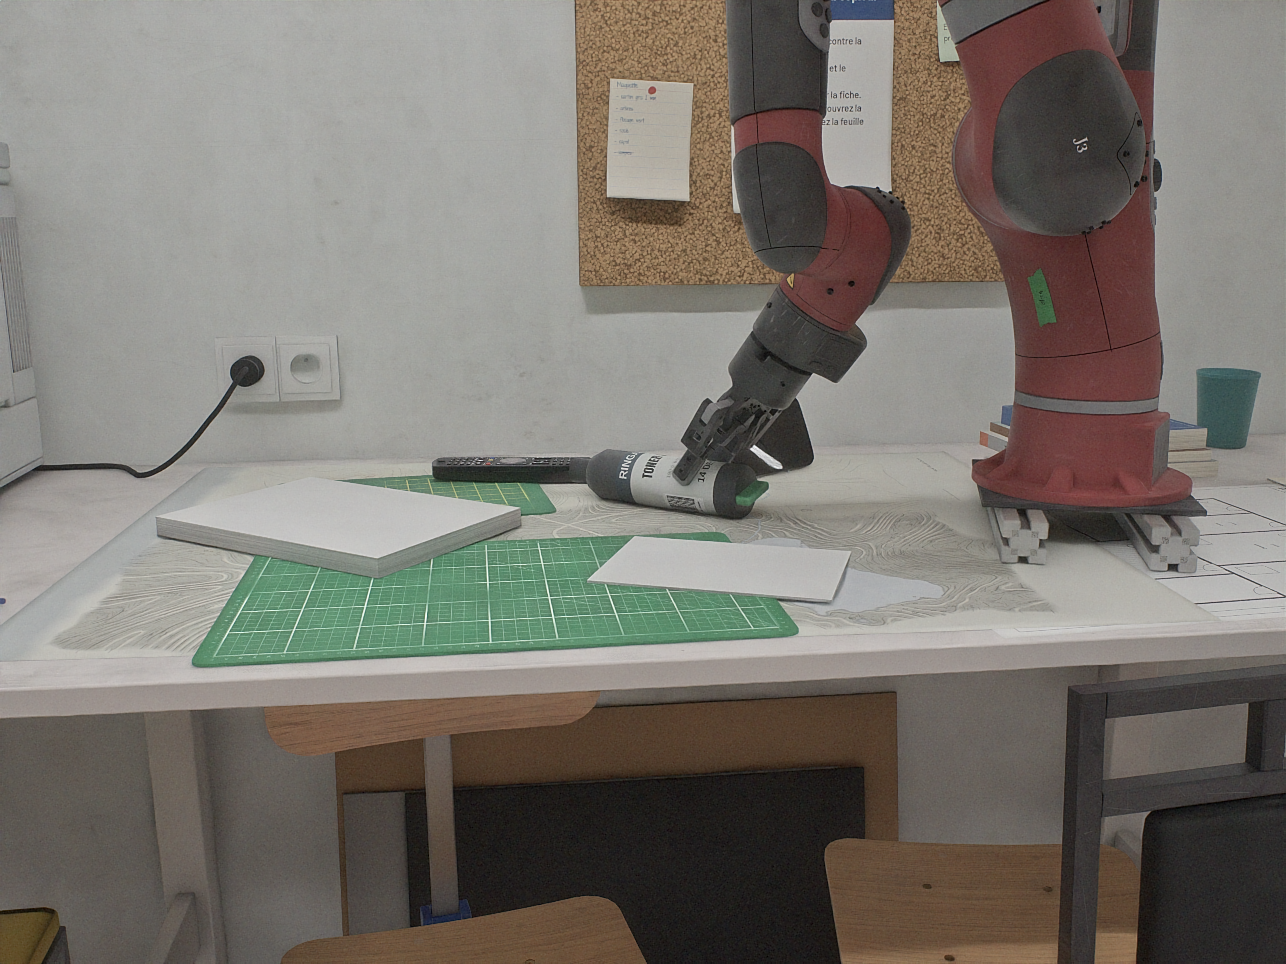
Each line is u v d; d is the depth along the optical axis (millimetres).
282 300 1540
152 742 1567
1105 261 1117
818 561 1093
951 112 1561
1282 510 1286
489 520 1186
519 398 1602
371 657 876
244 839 1696
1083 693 754
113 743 1644
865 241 1085
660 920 1709
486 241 1552
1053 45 897
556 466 1422
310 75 1484
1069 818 774
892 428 1669
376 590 1026
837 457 1572
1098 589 1023
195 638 920
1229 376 1586
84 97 1460
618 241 1550
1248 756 803
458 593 1017
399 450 1599
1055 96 906
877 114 1550
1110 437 1131
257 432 1573
